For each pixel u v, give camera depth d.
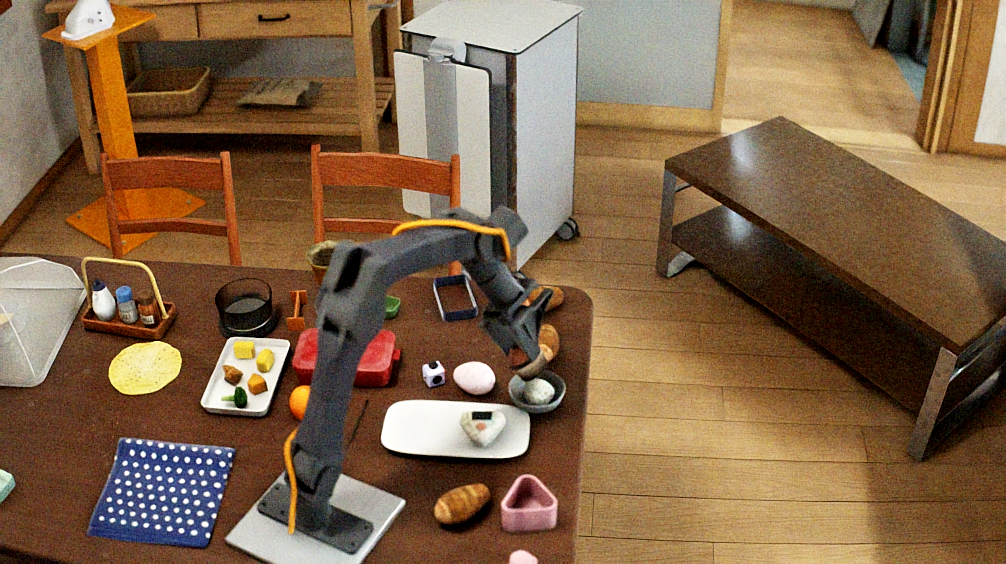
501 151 3.067
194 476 1.651
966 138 4.177
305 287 2.118
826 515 2.531
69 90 4.119
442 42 2.870
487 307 1.684
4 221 3.660
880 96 4.706
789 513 2.545
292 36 3.637
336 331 1.453
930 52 4.095
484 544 1.552
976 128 4.140
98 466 1.667
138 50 4.393
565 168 3.425
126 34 3.668
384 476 1.673
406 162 2.489
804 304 3.032
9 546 1.494
